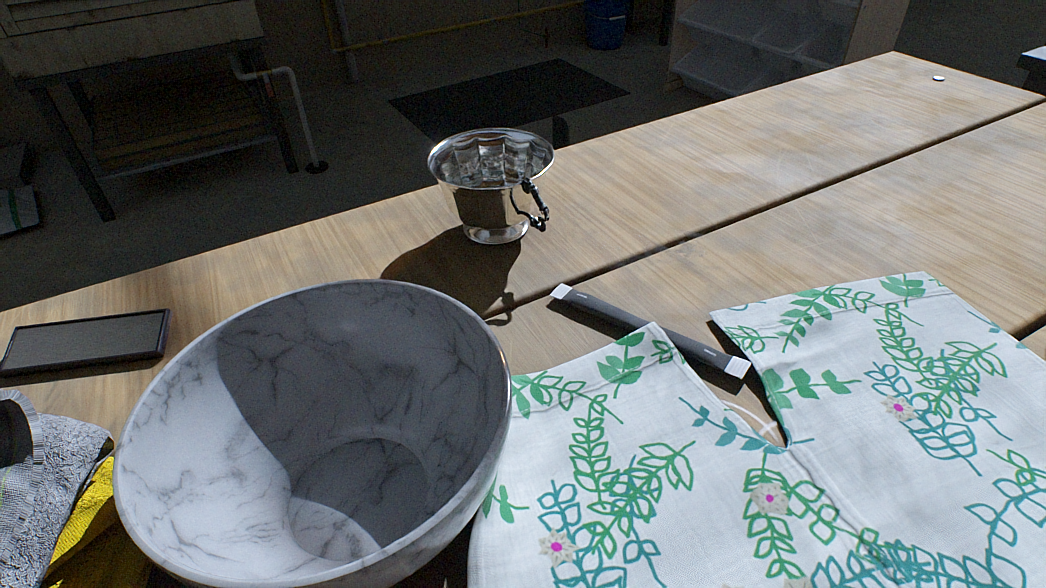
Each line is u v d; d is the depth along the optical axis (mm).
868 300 326
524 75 3104
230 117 2240
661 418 271
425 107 2834
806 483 243
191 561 189
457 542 233
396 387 269
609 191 433
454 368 255
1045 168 432
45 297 1832
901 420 265
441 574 224
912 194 413
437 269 369
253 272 375
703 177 443
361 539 232
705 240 381
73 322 326
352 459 260
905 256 360
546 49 3421
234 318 242
